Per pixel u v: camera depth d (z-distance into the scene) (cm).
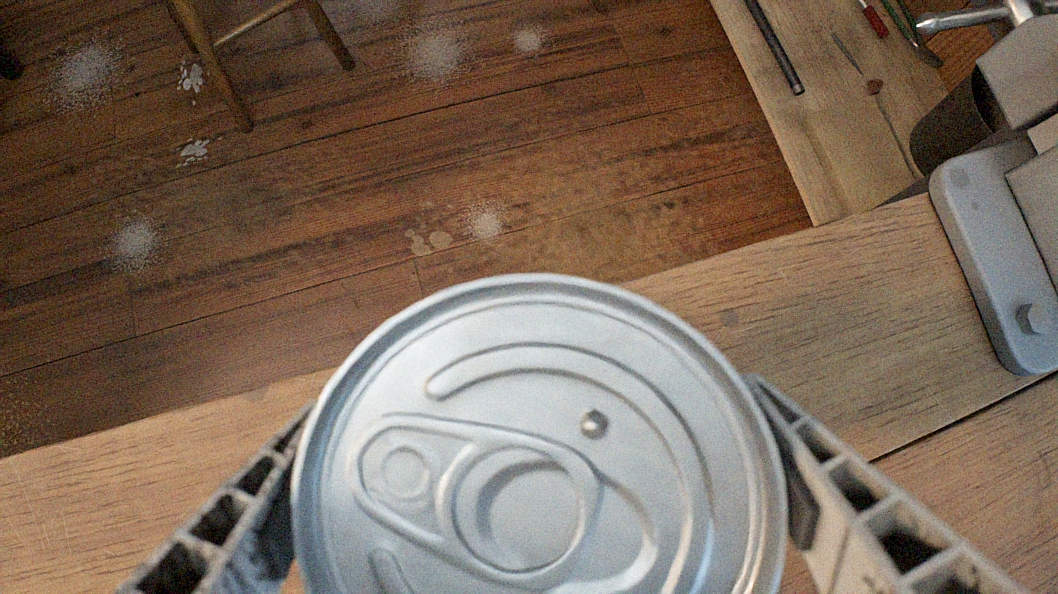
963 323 29.0
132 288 114.6
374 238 121.0
